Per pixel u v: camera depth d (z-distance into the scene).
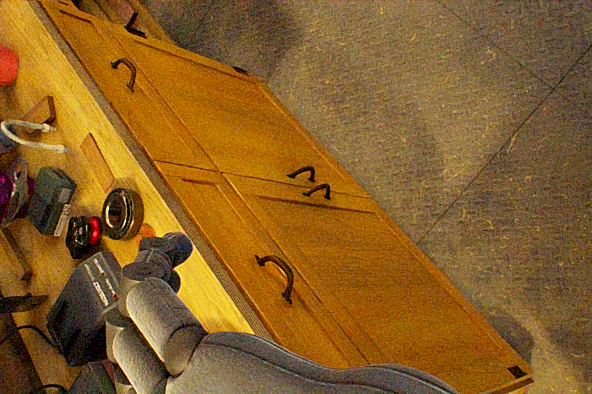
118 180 1.116
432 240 1.715
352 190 1.672
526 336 1.544
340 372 0.197
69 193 1.180
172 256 0.277
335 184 1.628
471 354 1.310
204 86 1.643
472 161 1.663
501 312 1.586
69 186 1.179
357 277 1.273
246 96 1.794
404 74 1.807
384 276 1.361
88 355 1.088
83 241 1.110
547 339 1.514
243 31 2.215
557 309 1.505
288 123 1.832
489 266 1.613
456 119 1.699
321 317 1.045
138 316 0.234
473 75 1.679
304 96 2.025
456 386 1.140
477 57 1.676
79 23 1.463
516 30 1.618
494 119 1.635
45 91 1.287
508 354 1.418
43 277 1.238
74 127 1.213
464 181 1.672
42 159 1.274
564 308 1.496
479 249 1.633
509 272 1.581
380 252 1.459
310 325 1.018
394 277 1.390
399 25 1.830
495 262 1.605
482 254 1.627
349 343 1.033
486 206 1.630
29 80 1.328
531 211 1.560
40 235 1.257
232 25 2.251
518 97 1.601
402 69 1.813
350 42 1.931
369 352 1.049
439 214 1.708
